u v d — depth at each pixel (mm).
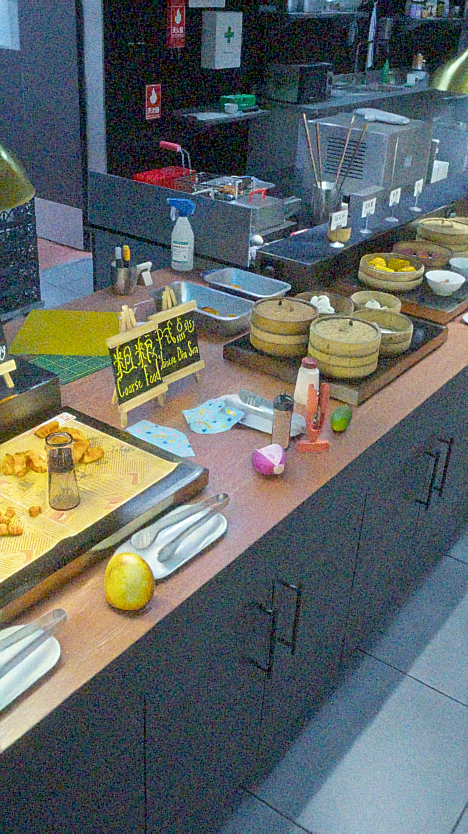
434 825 1946
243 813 1951
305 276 2604
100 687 1230
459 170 4048
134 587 1294
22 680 1181
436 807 1989
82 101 5180
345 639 2201
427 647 2470
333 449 1811
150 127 5527
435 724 2213
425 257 2788
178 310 1950
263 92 6297
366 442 1846
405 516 2285
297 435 1858
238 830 1912
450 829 1939
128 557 1300
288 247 2716
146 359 1877
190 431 1850
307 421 1755
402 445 2016
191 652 1441
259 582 1581
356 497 1869
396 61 8061
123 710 1310
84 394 1982
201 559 1453
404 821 1952
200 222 2781
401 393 2072
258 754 1937
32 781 1162
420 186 3221
